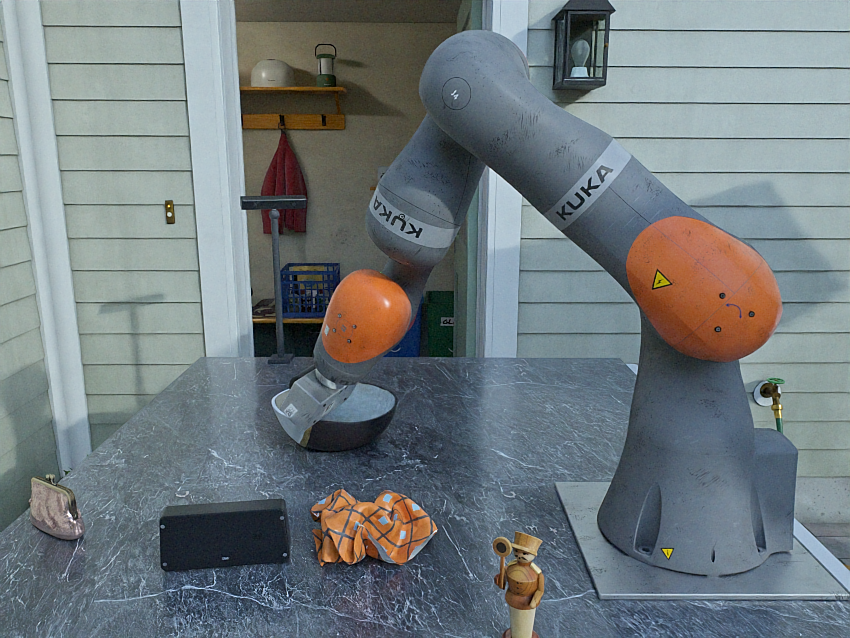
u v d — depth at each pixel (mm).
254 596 894
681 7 2276
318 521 1050
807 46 2312
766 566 949
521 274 2473
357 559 930
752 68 2327
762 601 888
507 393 1676
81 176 2366
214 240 2411
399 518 986
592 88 2270
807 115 2364
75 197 2378
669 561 937
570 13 2118
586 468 1269
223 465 1277
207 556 946
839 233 2456
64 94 2300
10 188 2213
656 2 2272
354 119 4240
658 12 2278
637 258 874
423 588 912
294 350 4545
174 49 2276
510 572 779
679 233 855
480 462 1293
